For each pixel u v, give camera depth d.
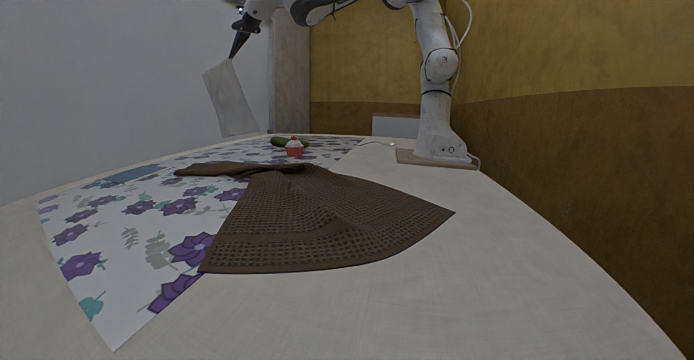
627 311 0.070
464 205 0.340
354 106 2.890
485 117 1.403
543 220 0.263
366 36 2.537
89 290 0.119
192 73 0.891
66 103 0.377
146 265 0.173
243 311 0.143
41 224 0.191
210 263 0.190
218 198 0.364
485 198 0.369
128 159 0.646
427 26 0.564
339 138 1.326
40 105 0.294
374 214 0.311
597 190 0.422
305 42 2.597
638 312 0.062
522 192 0.911
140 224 0.251
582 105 0.480
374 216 0.304
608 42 0.295
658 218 0.182
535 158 0.810
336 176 0.454
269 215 0.302
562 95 0.586
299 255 0.216
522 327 0.107
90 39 0.392
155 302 0.132
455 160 0.647
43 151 0.326
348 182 0.441
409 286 0.172
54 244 0.158
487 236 0.240
